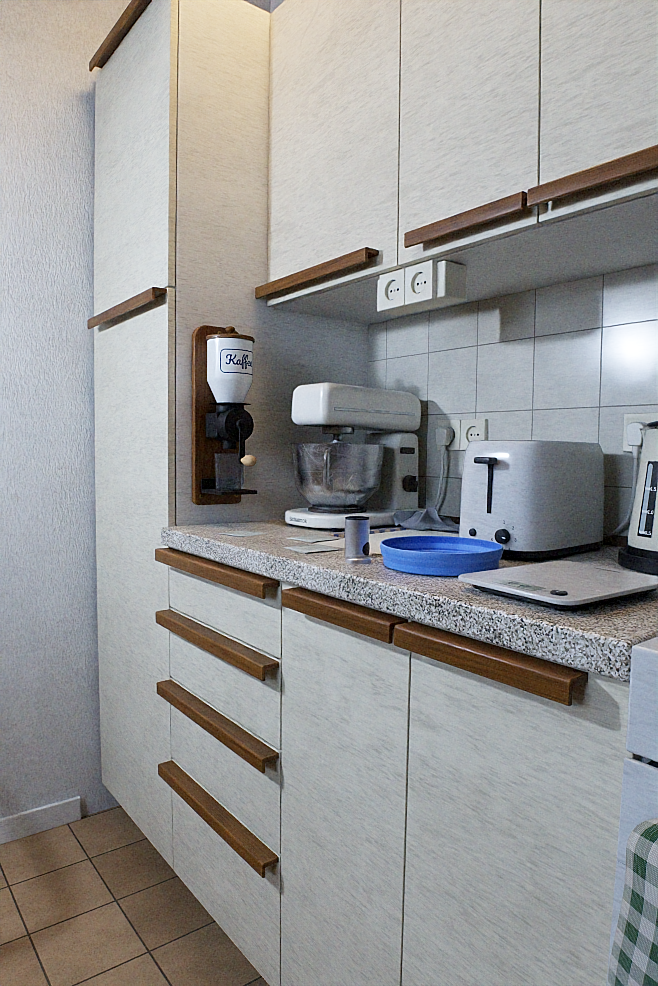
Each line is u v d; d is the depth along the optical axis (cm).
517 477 100.4
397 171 116.7
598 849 62.5
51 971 127.9
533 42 93.0
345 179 128.4
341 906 96.2
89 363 179.1
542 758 67.5
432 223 106.0
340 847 95.9
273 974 113.0
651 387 113.4
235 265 147.4
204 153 140.8
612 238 99.5
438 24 107.4
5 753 171.3
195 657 132.8
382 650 87.1
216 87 141.4
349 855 94.3
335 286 133.6
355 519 101.9
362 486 137.9
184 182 138.4
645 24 79.8
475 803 74.9
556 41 90.1
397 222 117.3
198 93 138.9
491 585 74.3
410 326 160.3
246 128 146.7
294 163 142.1
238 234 147.3
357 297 142.2
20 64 162.4
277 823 109.9
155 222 142.1
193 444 142.4
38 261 169.0
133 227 152.4
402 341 162.7
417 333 158.5
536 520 100.0
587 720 63.2
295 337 158.8
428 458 157.0
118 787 174.6
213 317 144.8
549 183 88.4
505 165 98.1
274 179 148.7
